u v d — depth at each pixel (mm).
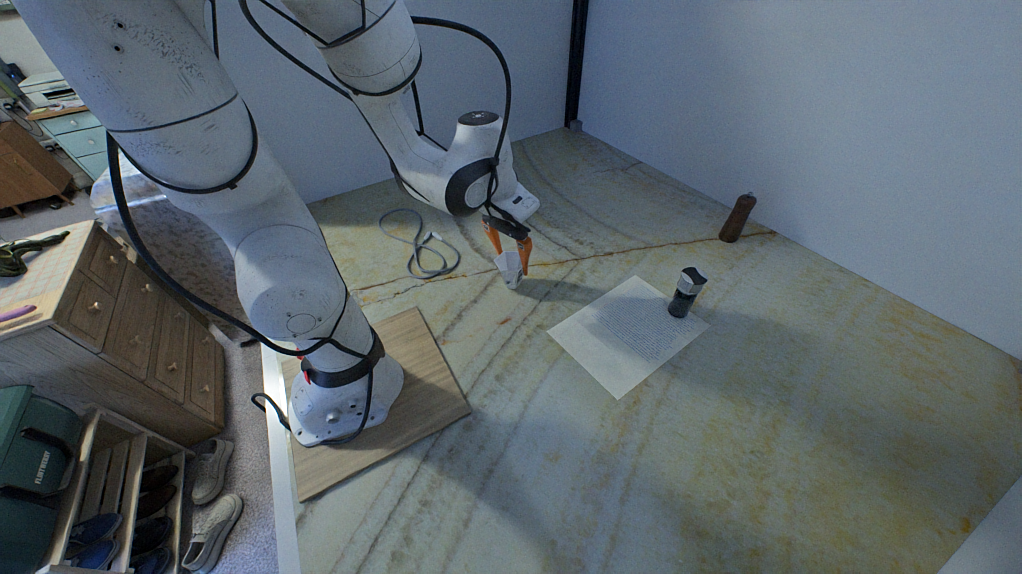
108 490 1198
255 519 1357
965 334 719
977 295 690
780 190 924
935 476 551
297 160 1137
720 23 895
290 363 763
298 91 1026
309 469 609
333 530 552
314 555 532
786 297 814
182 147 305
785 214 936
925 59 633
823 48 745
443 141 1329
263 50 936
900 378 664
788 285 838
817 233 888
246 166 339
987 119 600
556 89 1416
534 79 1346
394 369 693
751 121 920
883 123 711
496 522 546
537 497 566
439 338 796
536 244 1002
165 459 1463
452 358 757
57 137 2750
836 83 749
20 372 1065
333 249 1046
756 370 693
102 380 1200
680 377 693
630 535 524
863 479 554
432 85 1188
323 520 563
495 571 505
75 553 1077
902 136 695
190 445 1567
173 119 291
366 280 944
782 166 898
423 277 928
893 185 733
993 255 652
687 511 540
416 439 633
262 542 1303
